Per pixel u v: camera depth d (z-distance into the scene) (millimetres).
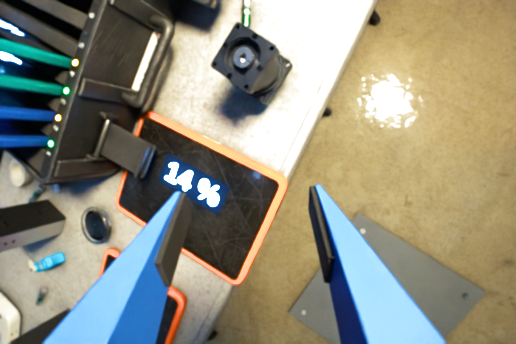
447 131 895
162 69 397
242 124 360
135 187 413
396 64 934
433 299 932
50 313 541
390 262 976
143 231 79
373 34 952
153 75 342
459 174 891
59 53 307
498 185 851
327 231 77
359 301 53
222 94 367
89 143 356
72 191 483
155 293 72
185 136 376
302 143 339
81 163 354
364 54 968
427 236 939
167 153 388
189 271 406
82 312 55
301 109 333
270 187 340
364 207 1007
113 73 333
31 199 511
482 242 878
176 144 382
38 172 342
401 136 947
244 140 361
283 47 334
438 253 929
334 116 1020
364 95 979
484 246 876
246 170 349
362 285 57
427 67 901
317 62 322
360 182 1006
